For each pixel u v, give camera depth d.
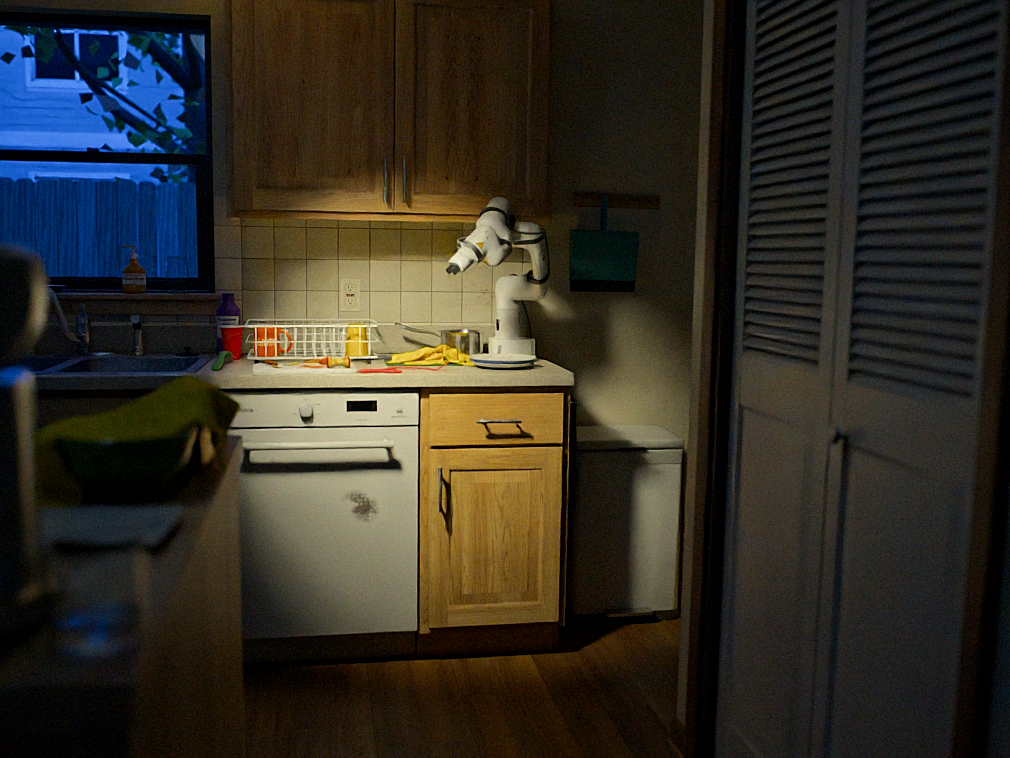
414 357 3.135
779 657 2.016
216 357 3.244
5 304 0.842
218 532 1.493
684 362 3.675
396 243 3.431
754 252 2.146
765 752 2.091
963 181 1.430
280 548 2.879
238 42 2.951
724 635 2.290
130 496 1.337
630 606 3.401
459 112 3.095
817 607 1.854
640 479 3.350
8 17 3.198
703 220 2.323
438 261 3.466
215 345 3.344
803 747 1.909
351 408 2.858
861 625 1.705
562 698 2.804
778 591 2.020
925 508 1.520
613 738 2.571
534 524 3.003
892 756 1.609
